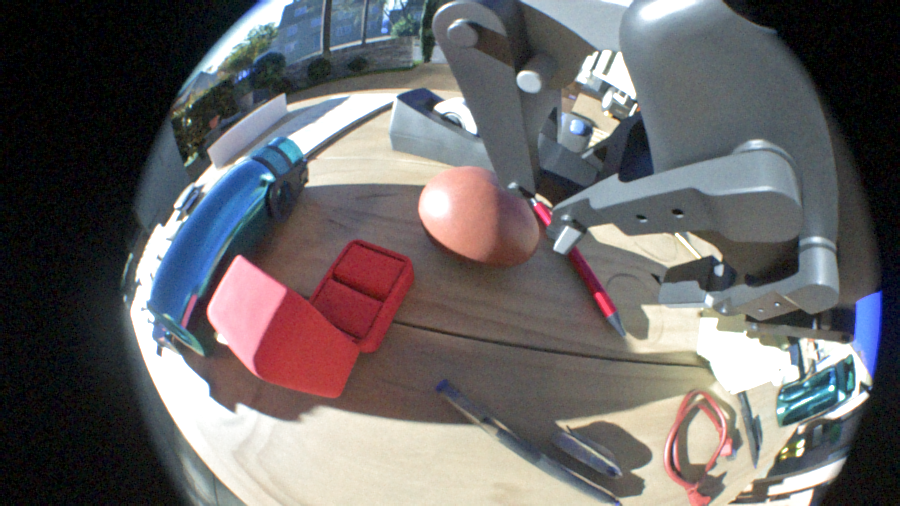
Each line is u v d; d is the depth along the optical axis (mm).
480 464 101
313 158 187
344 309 107
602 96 5825
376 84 2512
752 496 390
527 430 115
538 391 126
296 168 122
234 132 143
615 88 3130
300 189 142
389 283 120
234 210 73
